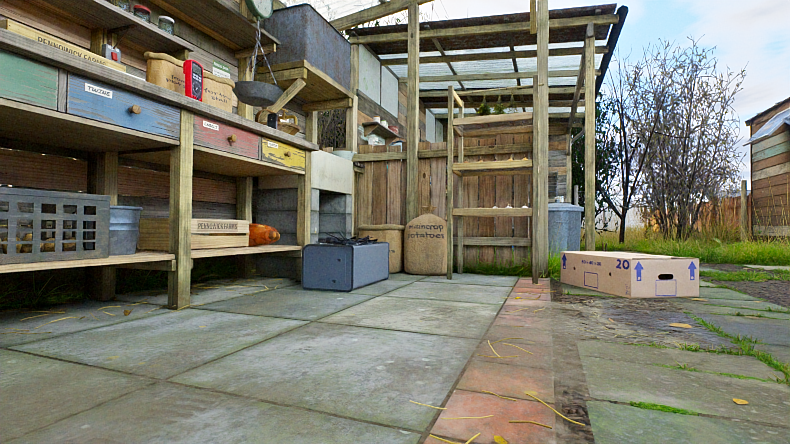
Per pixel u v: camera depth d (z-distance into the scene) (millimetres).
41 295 1674
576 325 1410
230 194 2670
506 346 1143
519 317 1523
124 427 662
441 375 914
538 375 913
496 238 2924
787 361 1035
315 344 1147
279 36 2779
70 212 1775
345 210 3022
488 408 745
